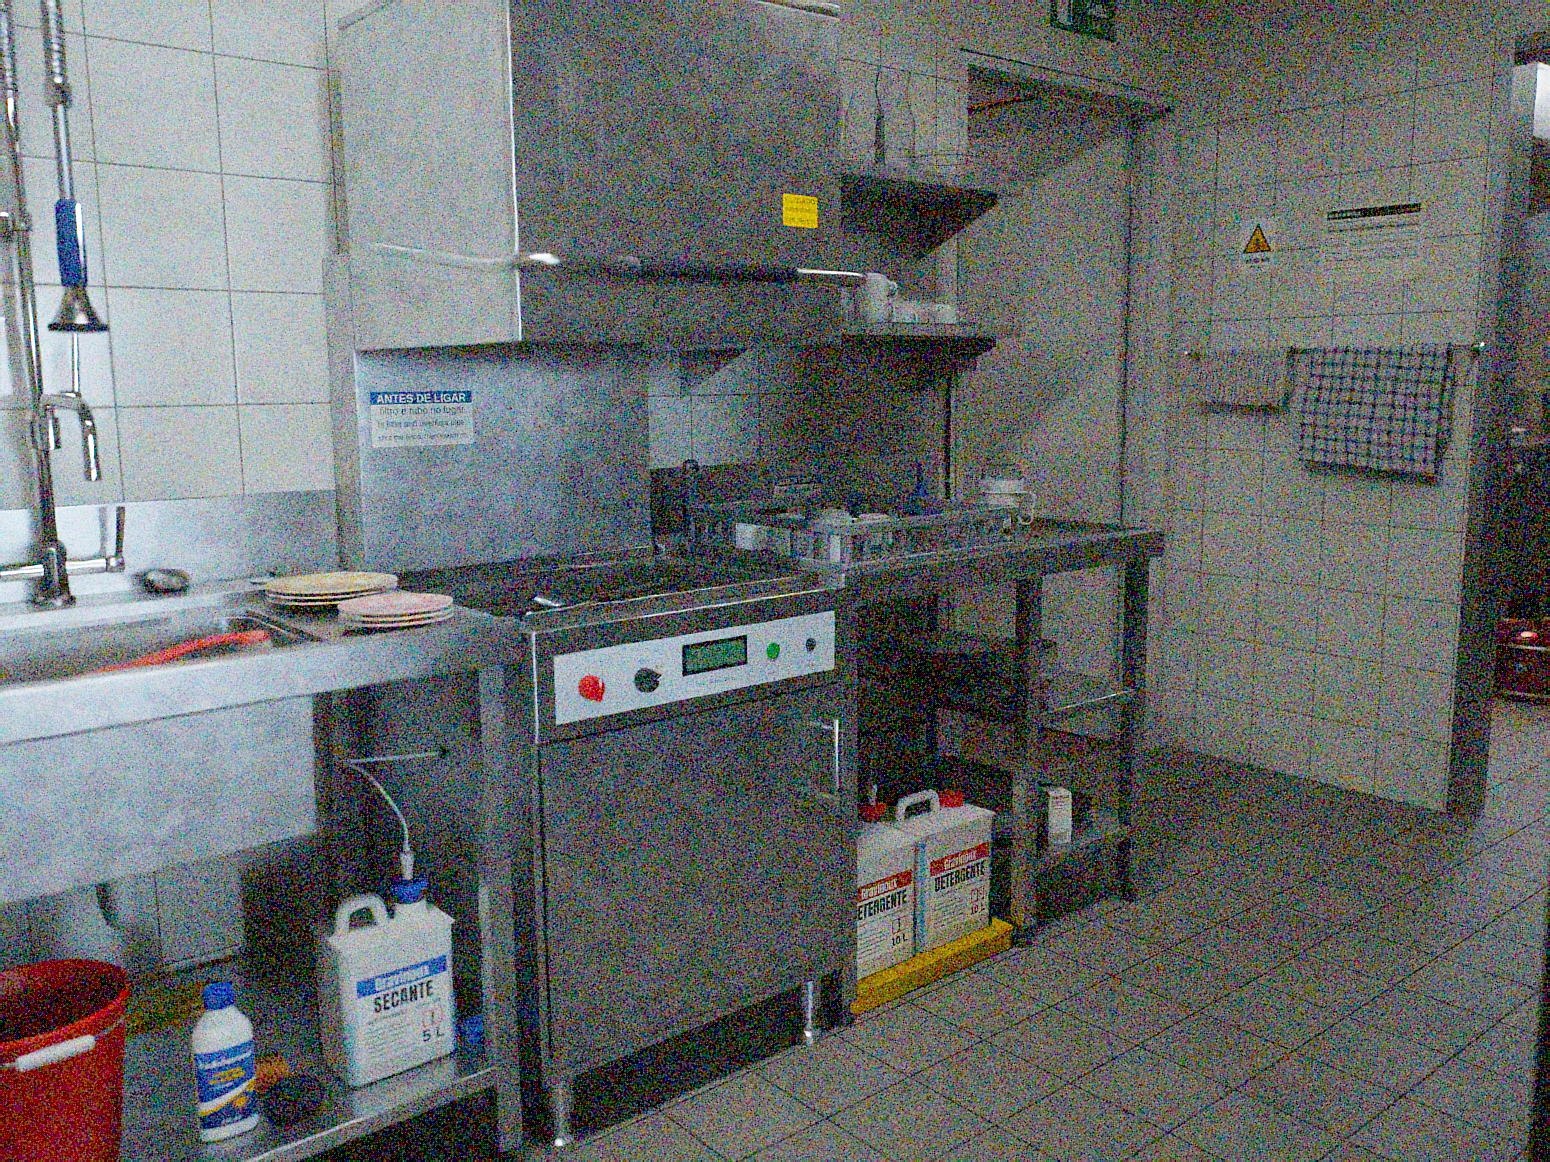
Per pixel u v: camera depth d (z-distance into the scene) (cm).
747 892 224.3
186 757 173.2
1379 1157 207.2
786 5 210.6
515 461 254.9
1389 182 362.2
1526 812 367.8
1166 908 304.2
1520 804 374.6
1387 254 364.5
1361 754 385.1
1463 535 356.5
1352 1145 210.4
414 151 205.6
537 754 196.4
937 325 301.6
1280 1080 229.9
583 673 197.6
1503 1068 233.2
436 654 184.0
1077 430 435.4
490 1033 201.0
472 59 188.2
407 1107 191.6
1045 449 445.1
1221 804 376.9
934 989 265.1
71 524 215.8
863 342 328.2
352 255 228.3
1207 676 422.4
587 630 197.3
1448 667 363.2
